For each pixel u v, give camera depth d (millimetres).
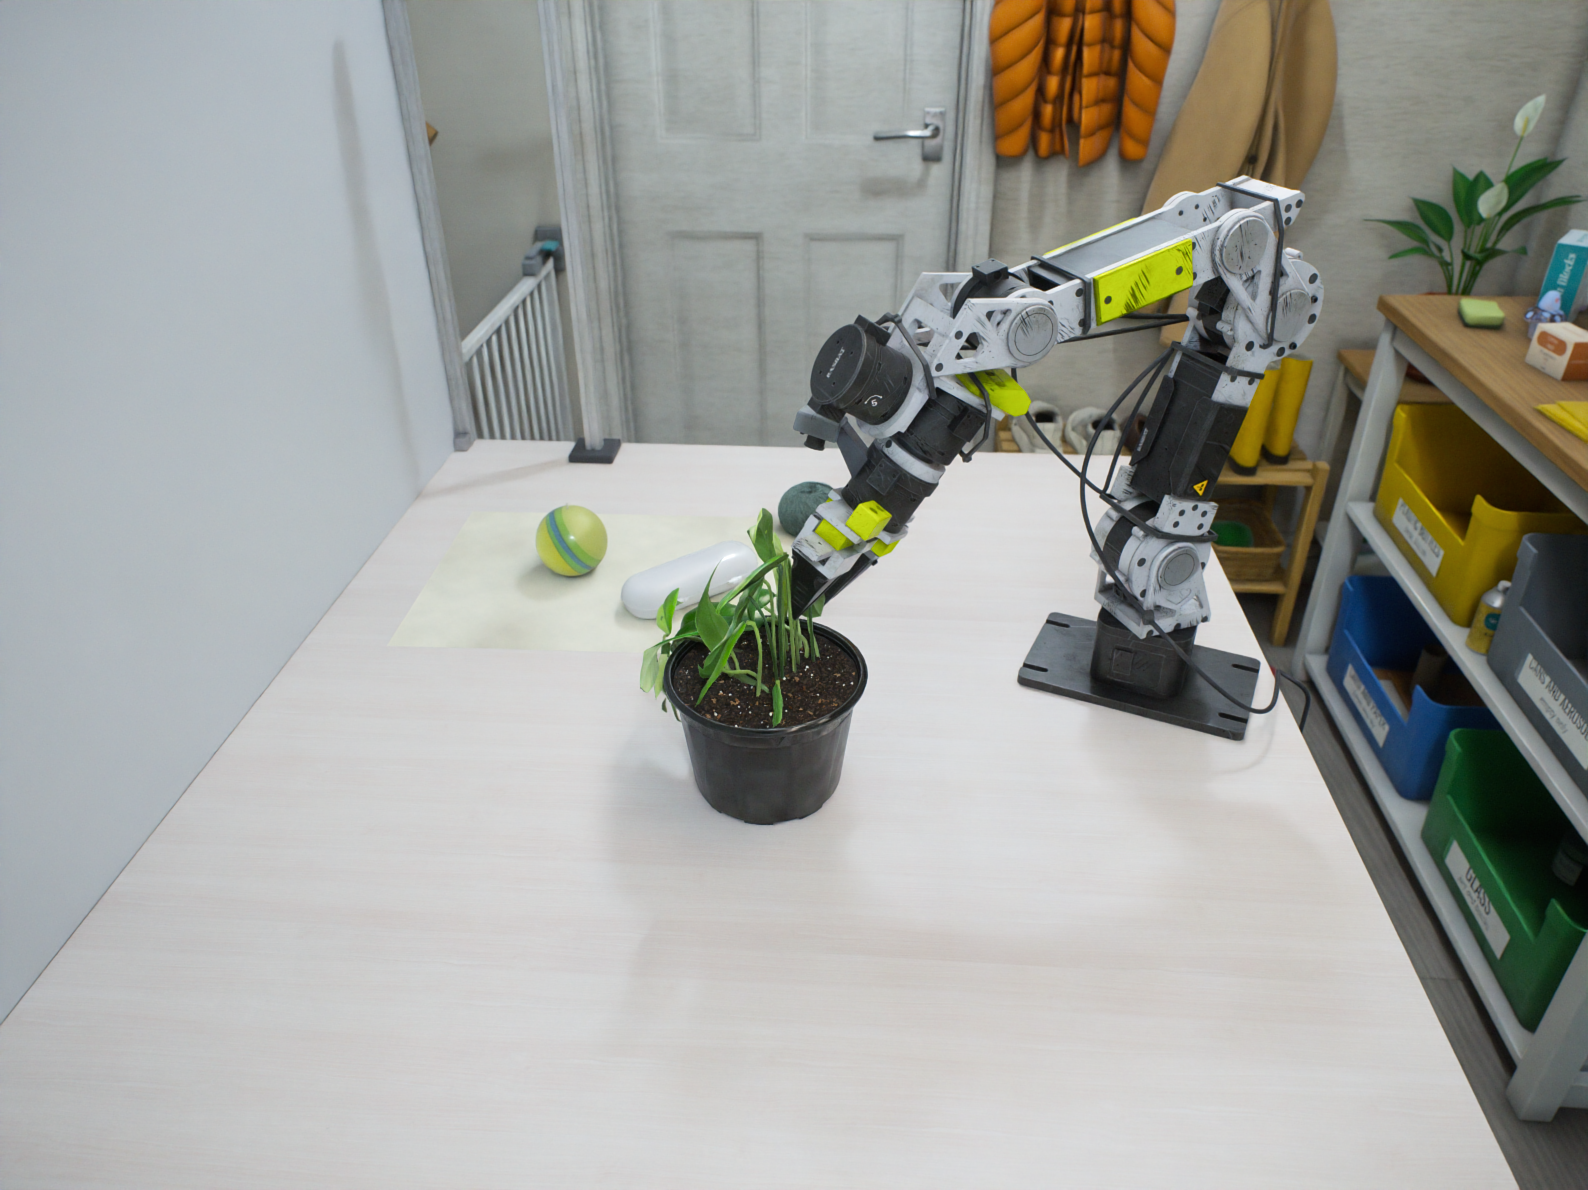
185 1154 698
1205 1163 688
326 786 986
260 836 934
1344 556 2277
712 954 826
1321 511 2696
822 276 2571
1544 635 1592
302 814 956
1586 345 1666
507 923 853
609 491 1467
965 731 1043
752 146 2433
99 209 849
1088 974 808
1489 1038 1680
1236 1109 718
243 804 967
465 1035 769
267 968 819
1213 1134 704
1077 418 2498
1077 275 832
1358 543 2382
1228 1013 779
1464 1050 1663
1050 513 1405
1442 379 1860
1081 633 1159
